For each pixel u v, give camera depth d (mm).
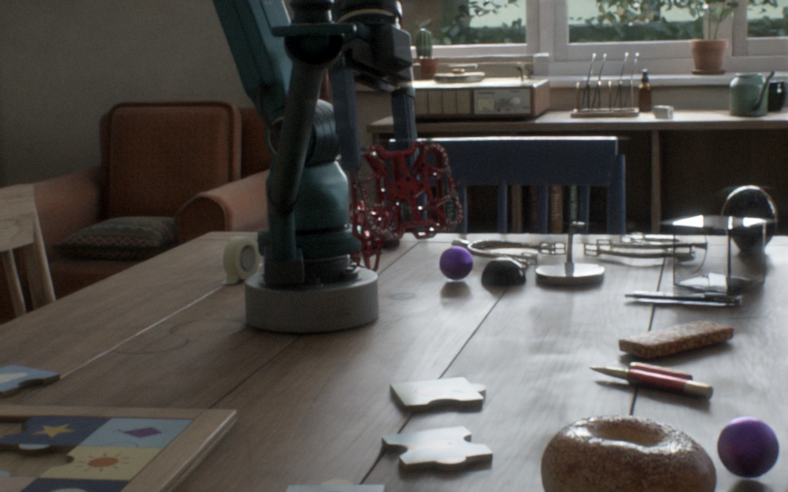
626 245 1747
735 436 904
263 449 1015
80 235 3618
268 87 1394
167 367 1265
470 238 1937
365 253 1672
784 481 912
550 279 1587
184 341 1366
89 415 1077
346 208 1418
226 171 3918
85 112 4367
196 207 3443
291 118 1107
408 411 1098
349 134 1194
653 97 3917
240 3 1392
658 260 1722
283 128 1138
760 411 1070
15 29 4376
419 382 1162
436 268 1718
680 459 840
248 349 1324
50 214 3712
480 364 1240
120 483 917
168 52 4260
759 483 909
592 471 831
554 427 1045
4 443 1013
